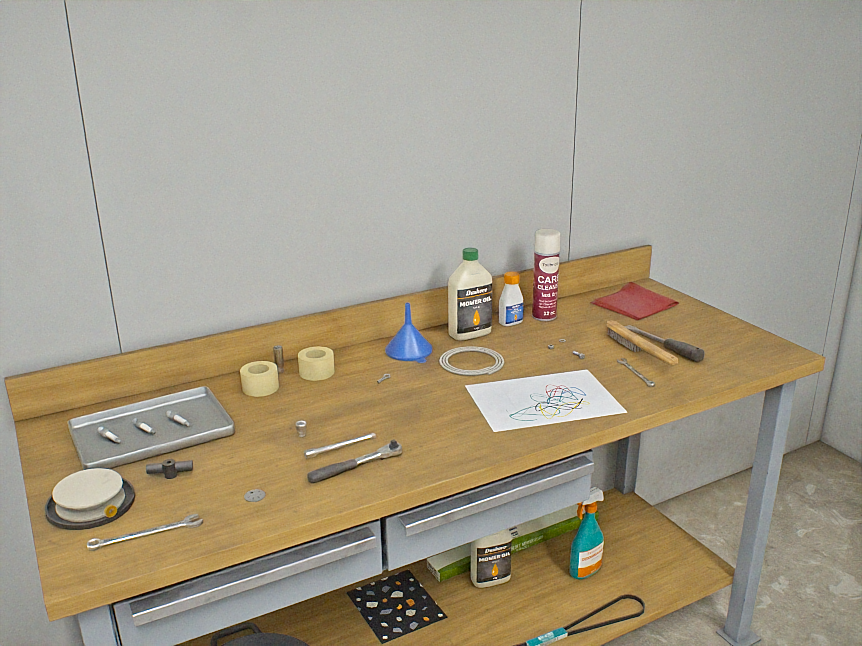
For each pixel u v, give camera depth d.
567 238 2.370
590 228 2.397
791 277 2.905
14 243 1.692
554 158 2.254
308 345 2.064
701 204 2.574
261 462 1.637
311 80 1.869
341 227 2.028
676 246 2.585
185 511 1.493
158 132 1.752
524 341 2.132
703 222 2.605
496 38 2.049
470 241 2.219
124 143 1.728
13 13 1.551
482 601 2.274
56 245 1.733
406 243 2.129
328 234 2.019
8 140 1.622
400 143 2.026
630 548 2.467
